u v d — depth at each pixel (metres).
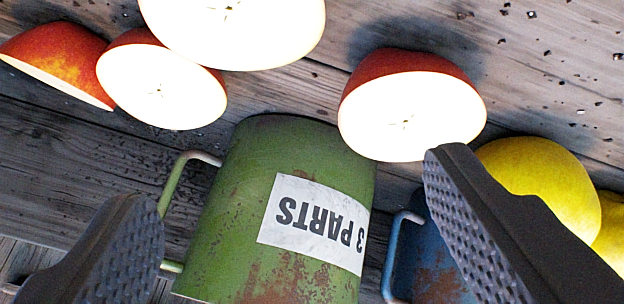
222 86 0.250
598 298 0.063
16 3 0.272
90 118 0.446
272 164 0.303
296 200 0.290
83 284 0.086
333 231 0.294
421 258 0.352
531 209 0.084
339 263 0.292
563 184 0.227
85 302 0.085
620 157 0.269
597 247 0.272
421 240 0.361
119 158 0.447
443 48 0.215
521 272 0.071
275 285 0.266
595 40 0.186
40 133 0.436
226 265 0.274
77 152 0.438
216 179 0.334
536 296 0.066
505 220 0.082
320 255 0.283
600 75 0.206
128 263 0.106
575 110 0.236
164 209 0.298
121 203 0.114
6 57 0.258
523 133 0.271
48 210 0.413
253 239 0.279
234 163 0.320
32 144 0.430
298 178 0.297
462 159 0.106
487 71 0.223
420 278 0.343
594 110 0.232
